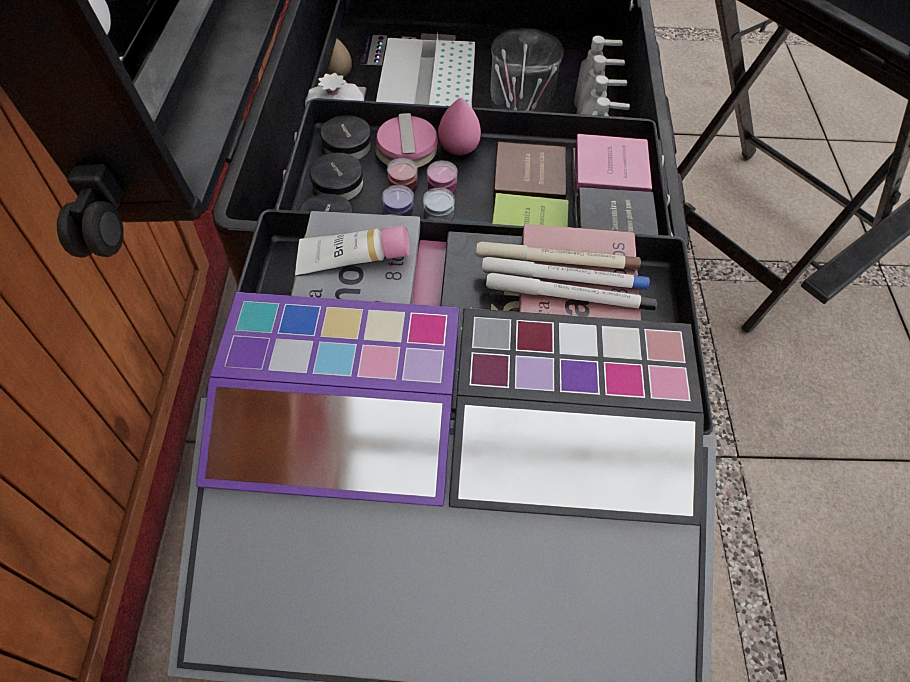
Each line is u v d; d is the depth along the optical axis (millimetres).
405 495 452
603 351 484
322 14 991
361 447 457
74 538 1050
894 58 1115
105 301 1128
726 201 1973
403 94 872
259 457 457
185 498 1458
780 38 1594
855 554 1417
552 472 453
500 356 480
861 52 1154
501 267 519
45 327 960
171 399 1384
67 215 582
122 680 1249
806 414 1596
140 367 1266
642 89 839
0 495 869
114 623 1215
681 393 466
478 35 1066
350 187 655
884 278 1827
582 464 454
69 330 1022
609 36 1068
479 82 1001
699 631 445
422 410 460
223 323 1707
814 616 1348
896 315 1760
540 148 690
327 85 723
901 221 1649
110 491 1162
